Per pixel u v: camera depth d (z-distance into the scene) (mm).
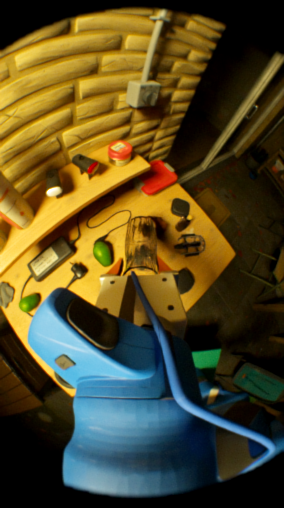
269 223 1880
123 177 368
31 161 258
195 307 1405
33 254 490
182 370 69
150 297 155
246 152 2147
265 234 1801
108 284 181
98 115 272
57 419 837
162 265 235
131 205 590
